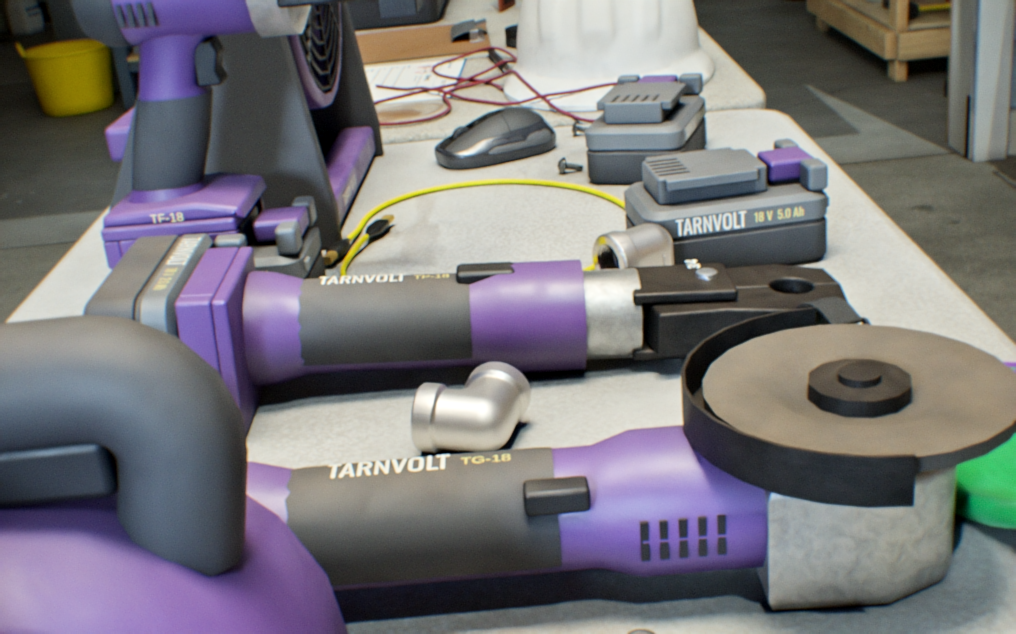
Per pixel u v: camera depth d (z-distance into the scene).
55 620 0.279
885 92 4.298
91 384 0.286
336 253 0.894
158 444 0.291
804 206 0.792
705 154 0.831
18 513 0.305
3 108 5.573
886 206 3.207
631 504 0.463
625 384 0.672
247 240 0.795
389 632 0.490
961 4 3.447
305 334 0.664
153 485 0.296
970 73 3.431
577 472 0.472
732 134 1.117
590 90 1.263
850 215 0.887
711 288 0.667
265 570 0.326
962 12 3.446
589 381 0.680
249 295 0.665
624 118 0.994
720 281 0.676
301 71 0.922
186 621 0.290
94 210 3.893
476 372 0.628
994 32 3.340
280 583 0.330
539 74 1.316
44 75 5.191
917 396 0.469
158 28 0.739
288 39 0.898
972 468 0.535
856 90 4.364
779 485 0.429
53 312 0.862
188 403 0.293
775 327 0.529
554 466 0.475
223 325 0.625
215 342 0.629
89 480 0.302
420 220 0.973
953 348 0.494
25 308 0.875
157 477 0.294
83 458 0.300
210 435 0.296
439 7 1.864
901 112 4.037
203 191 0.788
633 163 0.993
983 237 2.938
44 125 5.149
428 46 1.655
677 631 0.473
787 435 0.440
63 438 0.292
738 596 0.490
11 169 4.498
